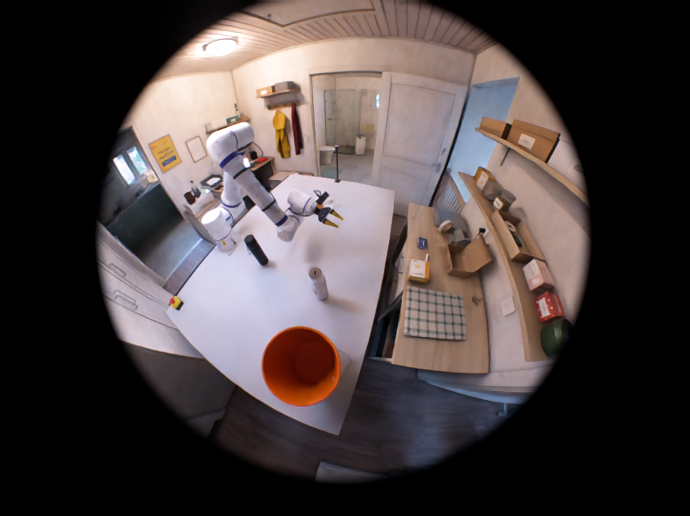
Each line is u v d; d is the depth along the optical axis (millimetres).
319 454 557
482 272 768
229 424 614
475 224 963
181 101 1042
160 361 340
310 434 685
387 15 535
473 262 744
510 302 470
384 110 1520
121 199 1372
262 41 853
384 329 1262
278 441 603
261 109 1932
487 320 589
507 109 897
